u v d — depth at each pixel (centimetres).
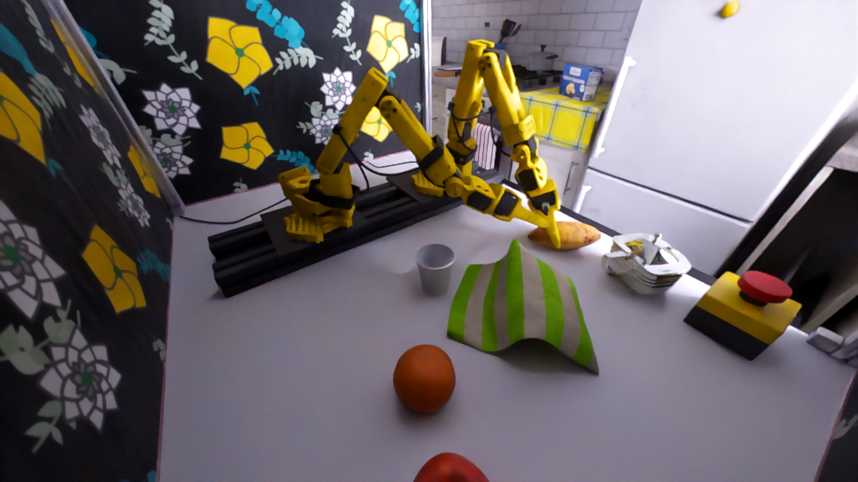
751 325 32.4
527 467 26.1
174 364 34.7
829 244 119.2
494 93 41.9
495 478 25.5
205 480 25.9
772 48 76.3
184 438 28.5
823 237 119.8
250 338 37.4
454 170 40.8
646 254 39.3
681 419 29.0
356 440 28.0
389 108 35.9
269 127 66.2
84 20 45.8
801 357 34.0
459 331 36.4
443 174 40.7
